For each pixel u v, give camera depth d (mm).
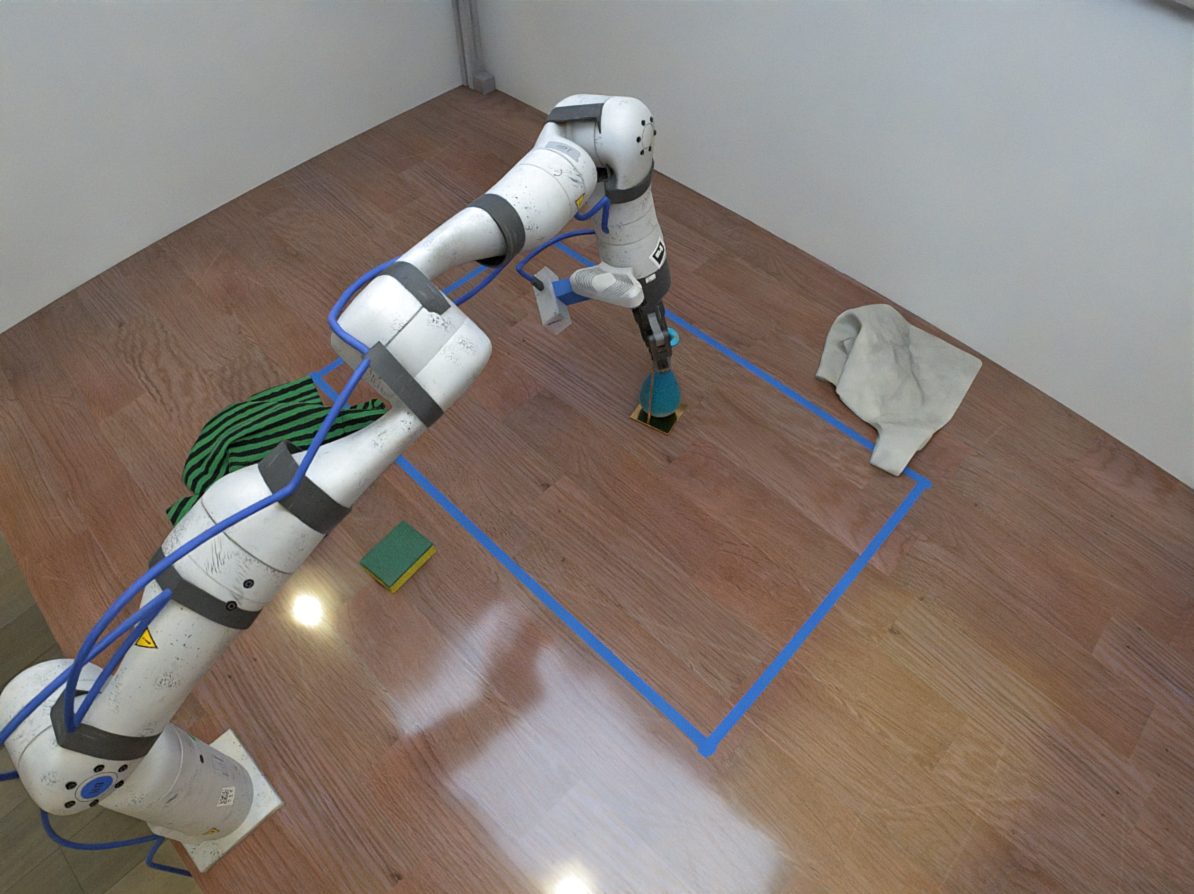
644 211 768
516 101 1627
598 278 815
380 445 543
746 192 1323
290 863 739
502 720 832
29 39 990
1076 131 848
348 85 1467
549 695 849
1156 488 1003
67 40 1033
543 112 1596
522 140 1528
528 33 1470
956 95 936
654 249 807
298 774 794
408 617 907
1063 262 965
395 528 955
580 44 1387
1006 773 782
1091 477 1017
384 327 525
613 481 1023
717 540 967
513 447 1058
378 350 520
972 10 850
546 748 814
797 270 1278
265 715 833
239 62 1270
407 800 780
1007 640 876
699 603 915
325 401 1113
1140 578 919
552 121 683
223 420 1058
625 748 813
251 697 846
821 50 1041
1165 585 912
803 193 1232
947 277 1123
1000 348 1126
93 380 1147
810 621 898
